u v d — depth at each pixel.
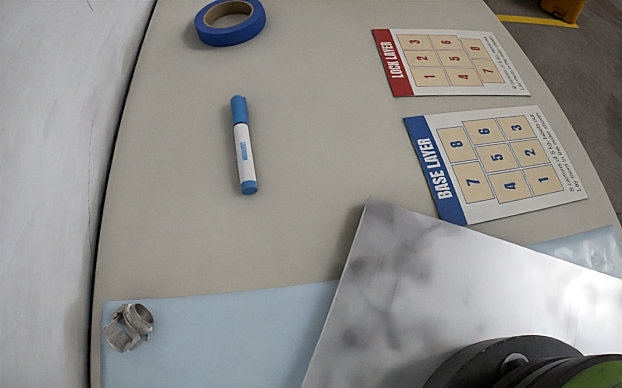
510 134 0.358
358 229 0.301
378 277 0.280
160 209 0.339
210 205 0.338
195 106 0.402
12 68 0.225
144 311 0.283
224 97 0.406
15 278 0.217
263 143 0.369
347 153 0.357
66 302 0.278
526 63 0.419
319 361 0.251
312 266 0.304
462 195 0.325
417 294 0.271
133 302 0.294
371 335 0.258
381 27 0.459
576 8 1.769
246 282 0.300
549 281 0.265
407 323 0.260
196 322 0.284
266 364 0.266
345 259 0.305
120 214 0.338
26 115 0.247
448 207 0.320
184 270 0.307
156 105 0.409
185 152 0.370
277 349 0.272
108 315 0.288
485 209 0.317
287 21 0.474
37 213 0.256
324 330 0.262
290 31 0.462
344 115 0.382
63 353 0.256
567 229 0.302
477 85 0.395
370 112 0.382
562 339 0.239
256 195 0.340
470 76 0.403
